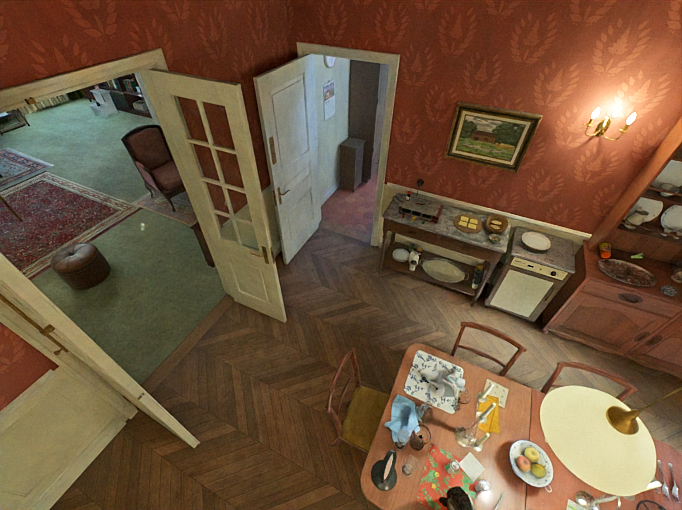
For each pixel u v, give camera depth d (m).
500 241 2.965
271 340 3.218
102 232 4.376
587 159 2.562
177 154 2.380
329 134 4.382
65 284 3.716
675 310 2.526
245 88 2.699
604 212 2.756
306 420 2.685
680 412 2.755
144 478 2.387
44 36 1.466
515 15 2.207
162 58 1.964
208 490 2.338
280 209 3.403
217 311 3.464
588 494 1.717
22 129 6.700
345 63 4.152
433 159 3.129
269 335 3.259
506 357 3.107
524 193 2.952
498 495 1.724
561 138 2.549
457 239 3.018
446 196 3.323
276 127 2.899
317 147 3.810
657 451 1.880
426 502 1.699
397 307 3.521
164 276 3.816
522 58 2.338
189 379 2.926
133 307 3.492
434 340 3.234
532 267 2.888
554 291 2.891
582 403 1.301
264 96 2.610
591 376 2.978
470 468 1.810
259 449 2.529
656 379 2.963
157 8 1.867
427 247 3.872
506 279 3.094
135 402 2.438
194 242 4.248
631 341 2.882
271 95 2.705
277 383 2.907
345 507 2.275
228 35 2.375
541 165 2.738
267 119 2.737
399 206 3.179
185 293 3.636
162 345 3.169
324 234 4.386
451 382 2.094
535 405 2.061
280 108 2.861
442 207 3.182
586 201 2.763
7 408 1.810
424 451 1.870
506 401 2.077
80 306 3.496
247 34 2.534
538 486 1.652
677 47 1.976
